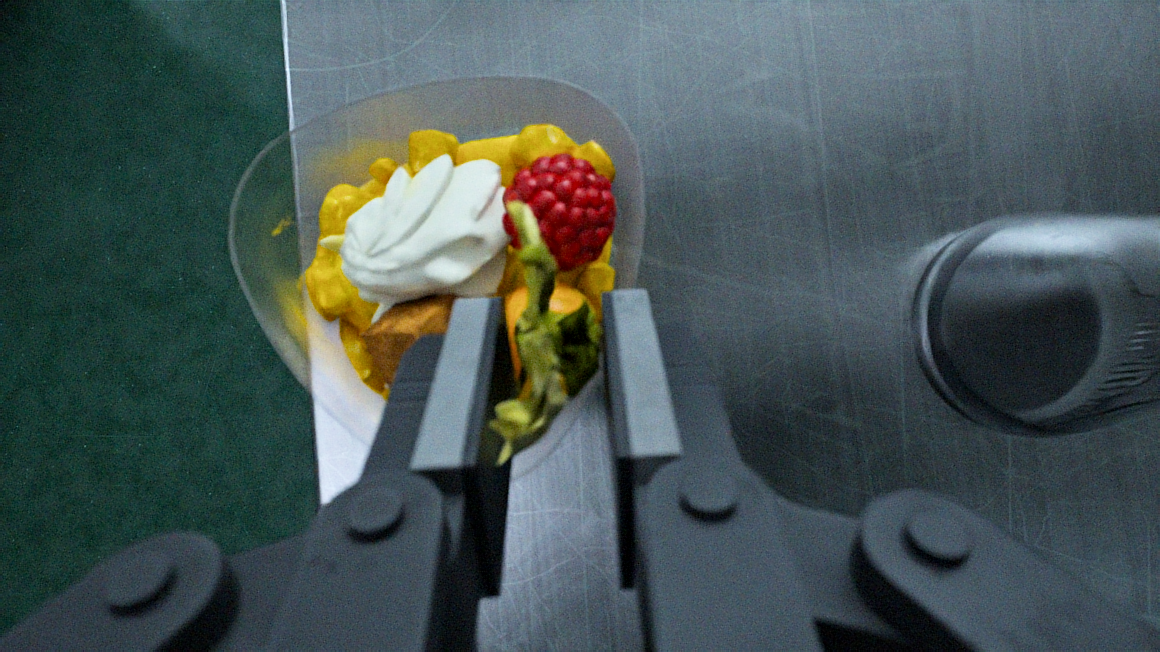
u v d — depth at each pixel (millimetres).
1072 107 185
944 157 185
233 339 1034
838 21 188
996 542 55
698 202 185
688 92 188
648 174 186
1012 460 178
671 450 67
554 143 135
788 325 182
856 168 185
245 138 1058
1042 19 187
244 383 1029
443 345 85
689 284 183
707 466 64
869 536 56
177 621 52
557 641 177
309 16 191
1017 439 179
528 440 75
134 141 1061
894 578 53
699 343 90
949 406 180
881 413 180
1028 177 184
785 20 189
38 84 1072
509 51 189
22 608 1009
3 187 1060
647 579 58
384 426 78
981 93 186
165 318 1039
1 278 1048
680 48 189
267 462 1019
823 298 182
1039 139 185
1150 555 176
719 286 183
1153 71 186
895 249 183
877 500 59
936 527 55
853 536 62
